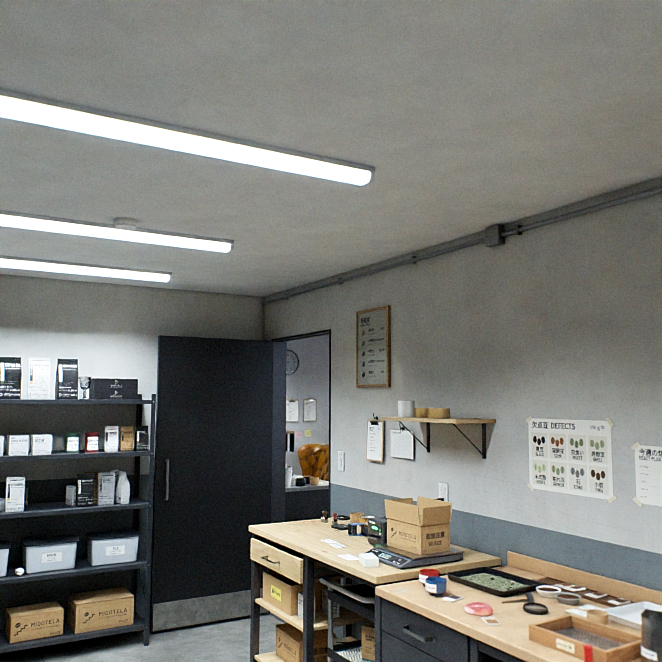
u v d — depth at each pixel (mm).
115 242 3583
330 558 3062
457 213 2997
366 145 2200
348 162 2346
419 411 3356
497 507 3127
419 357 3685
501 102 1879
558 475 2832
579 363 2771
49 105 1867
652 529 2458
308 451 7613
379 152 2262
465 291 3391
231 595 4931
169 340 4851
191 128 2069
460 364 3395
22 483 4216
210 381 4980
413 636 2430
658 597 2409
